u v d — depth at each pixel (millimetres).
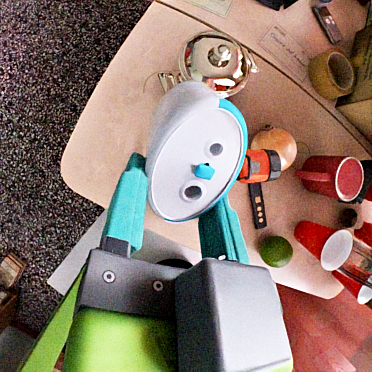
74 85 972
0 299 942
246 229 377
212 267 56
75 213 1070
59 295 1127
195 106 101
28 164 1000
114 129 327
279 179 370
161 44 313
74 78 966
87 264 59
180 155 116
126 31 958
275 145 283
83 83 977
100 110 320
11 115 946
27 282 1091
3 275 957
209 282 53
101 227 491
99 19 926
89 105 316
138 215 96
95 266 59
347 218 404
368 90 276
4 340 924
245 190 366
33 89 943
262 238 384
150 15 302
